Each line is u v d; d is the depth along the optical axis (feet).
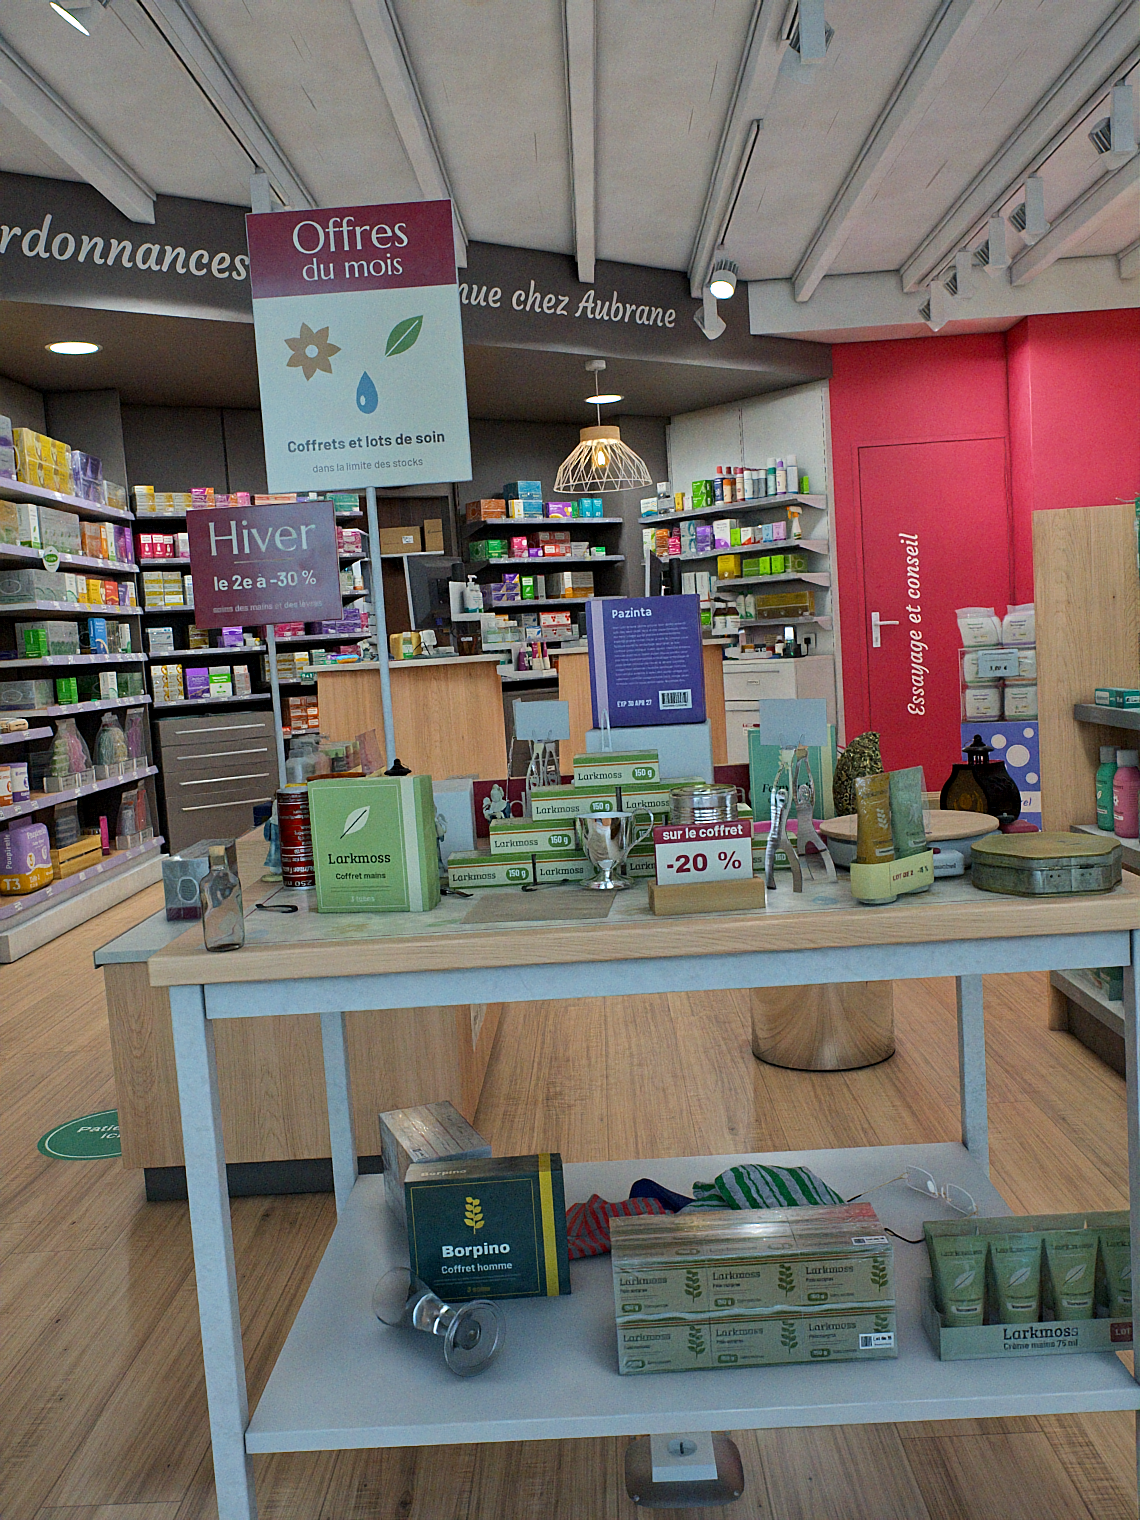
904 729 25.476
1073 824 10.859
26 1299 7.459
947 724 25.450
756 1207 5.632
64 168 16.173
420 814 4.651
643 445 27.772
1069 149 17.827
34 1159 9.610
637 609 5.705
